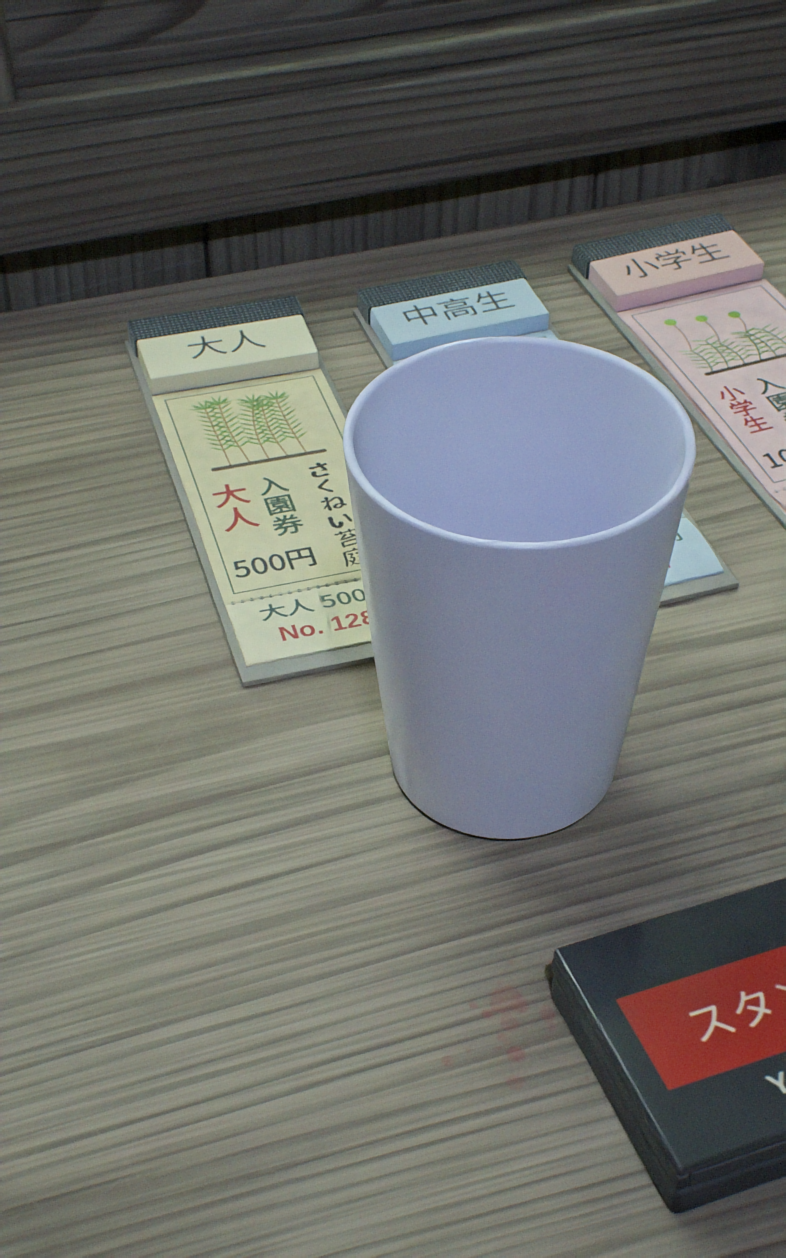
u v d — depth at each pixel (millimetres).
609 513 506
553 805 503
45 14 672
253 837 513
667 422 475
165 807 521
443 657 465
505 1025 471
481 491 515
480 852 510
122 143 664
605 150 725
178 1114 453
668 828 516
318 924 492
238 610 571
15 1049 466
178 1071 461
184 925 492
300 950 487
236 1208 436
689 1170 424
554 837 513
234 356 654
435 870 505
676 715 546
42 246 678
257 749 536
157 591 583
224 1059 464
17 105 652
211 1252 428
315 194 698
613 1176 441
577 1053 465
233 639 565
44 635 569
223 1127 450
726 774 530
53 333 679
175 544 599
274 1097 456
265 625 566
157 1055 464
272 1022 471
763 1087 437
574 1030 465
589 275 698
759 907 474
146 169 672
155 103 664
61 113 656
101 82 681
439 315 672
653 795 524
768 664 561
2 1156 445
